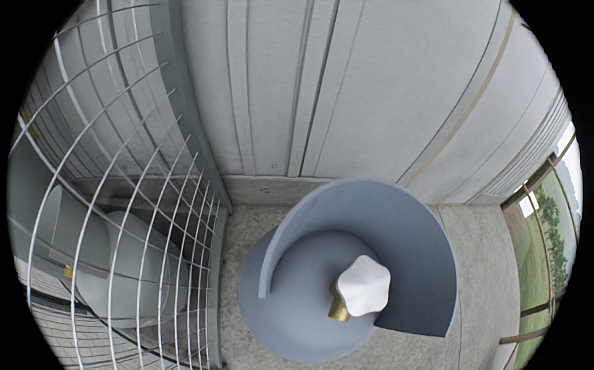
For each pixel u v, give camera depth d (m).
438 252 0.127
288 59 0.220
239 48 0.189
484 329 0.283
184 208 0.585
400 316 0.142
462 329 0.342
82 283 0.094
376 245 0.228
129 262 0.192
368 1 0.115
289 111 0.315
